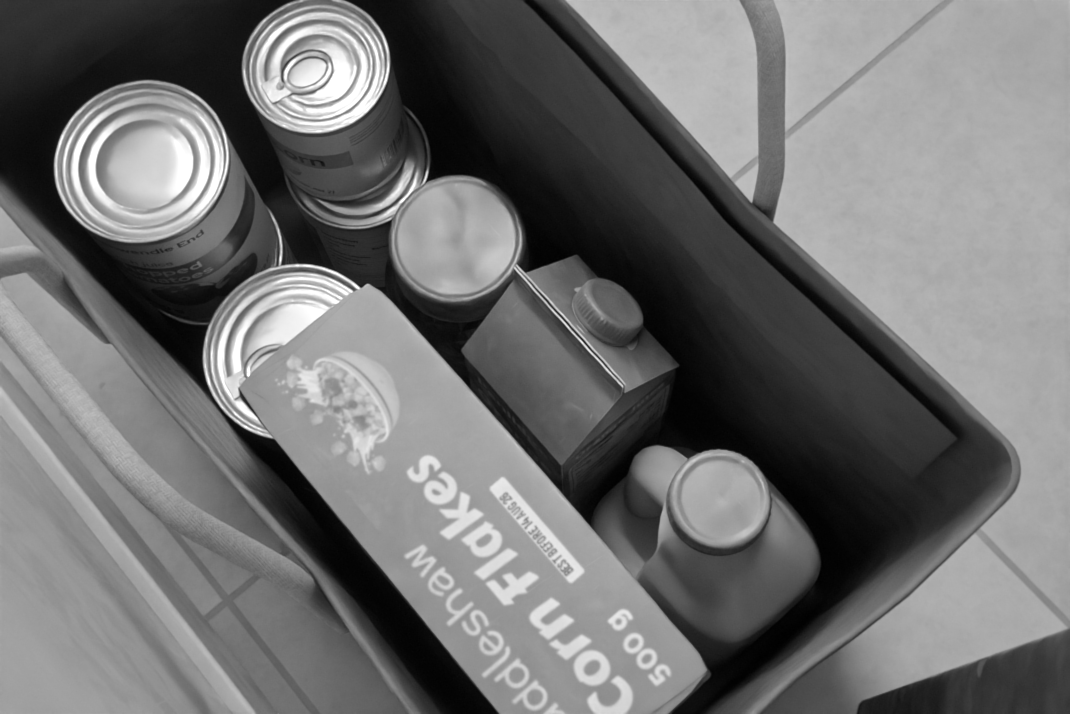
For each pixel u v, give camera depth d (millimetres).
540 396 648
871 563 700
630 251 691
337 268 846
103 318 537
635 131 573
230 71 763
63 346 878
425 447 552
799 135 894
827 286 529
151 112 673
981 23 908
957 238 873
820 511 723
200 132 670
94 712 409
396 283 741
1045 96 894
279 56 709
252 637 828
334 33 711
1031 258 868
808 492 720
